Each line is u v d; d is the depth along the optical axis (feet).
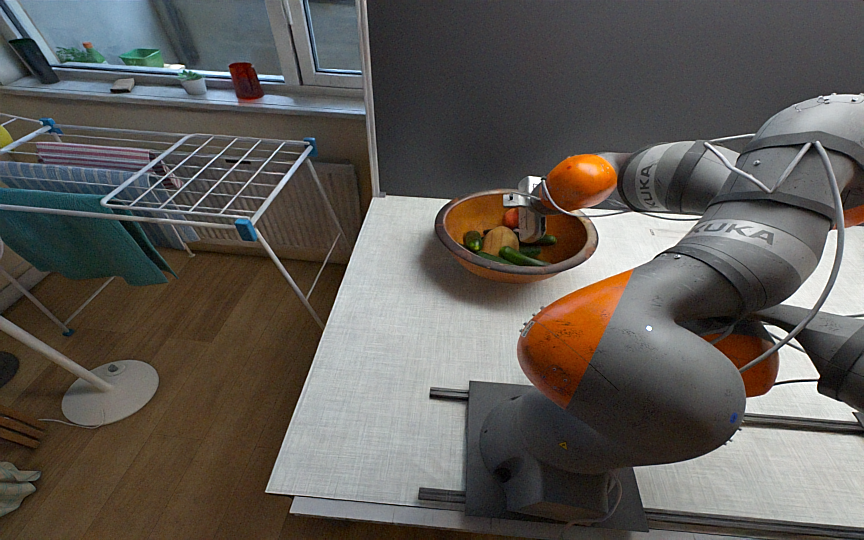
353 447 2.517
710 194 2.053
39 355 5.731
